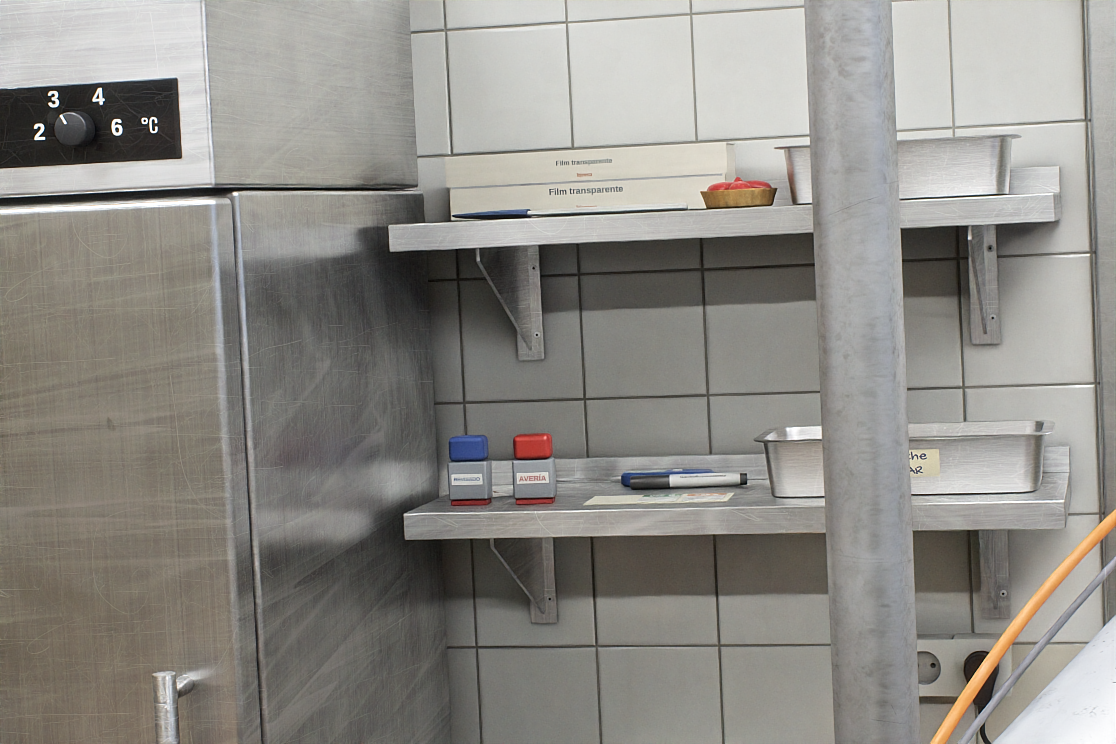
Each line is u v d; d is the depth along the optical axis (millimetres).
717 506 2642
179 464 2280
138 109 2267
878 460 614
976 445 2629
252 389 2337
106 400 2292
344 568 2590
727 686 2924
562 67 2917
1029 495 2608
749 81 2869
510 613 2979
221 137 2279
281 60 2449
